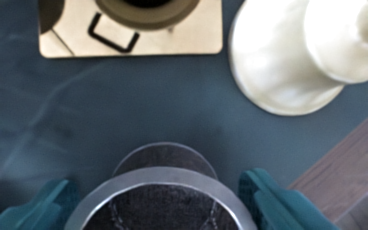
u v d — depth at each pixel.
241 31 0.131
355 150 0.154
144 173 0.083
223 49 0.140
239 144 0.147
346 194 0.157
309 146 0.151
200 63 0.140
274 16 0.114
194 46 0.129
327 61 0.090
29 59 0.133
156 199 0.143
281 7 0.113
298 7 0.098
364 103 0.151
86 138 0.140
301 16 0.094
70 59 0.132
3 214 0.074
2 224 0.068
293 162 0.151
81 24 0.123
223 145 0.146
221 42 0.129
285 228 0.068
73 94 0.137
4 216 0.072
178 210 0.144
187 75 0.140
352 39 0.083
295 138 0.150
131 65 0.137
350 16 0.082
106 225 0.128
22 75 0.133
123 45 0.126
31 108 0.136
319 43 0.089
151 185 0.142
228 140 0.146
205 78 0.141
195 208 0.150
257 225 0.094
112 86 0.138
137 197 0.142
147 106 0.141
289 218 0.072
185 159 0.117
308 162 0.152
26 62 0.133
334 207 0.158
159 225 0.145
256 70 0.128
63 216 0.090
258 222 0.093
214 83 0.142
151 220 0.144
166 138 0.143
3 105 0.134
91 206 0.083
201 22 0.127
